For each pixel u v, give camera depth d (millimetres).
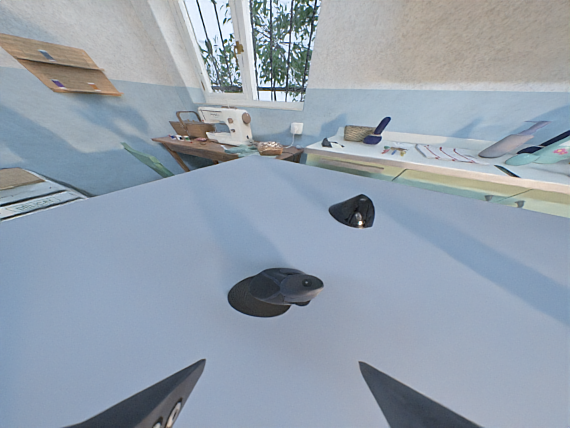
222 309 152
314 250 219
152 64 961
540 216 325
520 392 115
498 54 493
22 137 753
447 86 593
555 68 475
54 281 167
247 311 148
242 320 145
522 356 132
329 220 280
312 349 130
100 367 115
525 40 456
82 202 291
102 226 240
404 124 753
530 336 145
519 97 548
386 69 620
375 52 593
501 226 289
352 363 124
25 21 612
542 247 246
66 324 136
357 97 736
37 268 178
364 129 675
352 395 110
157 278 175
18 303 148
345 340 136
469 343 138
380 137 638
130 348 125
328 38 611
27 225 234
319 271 192
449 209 332
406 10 492
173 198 317
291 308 155
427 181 554
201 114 940
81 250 201
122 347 125
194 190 350
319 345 132
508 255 229
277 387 111
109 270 180
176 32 885
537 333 147
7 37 599
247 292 161
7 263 181
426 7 474
